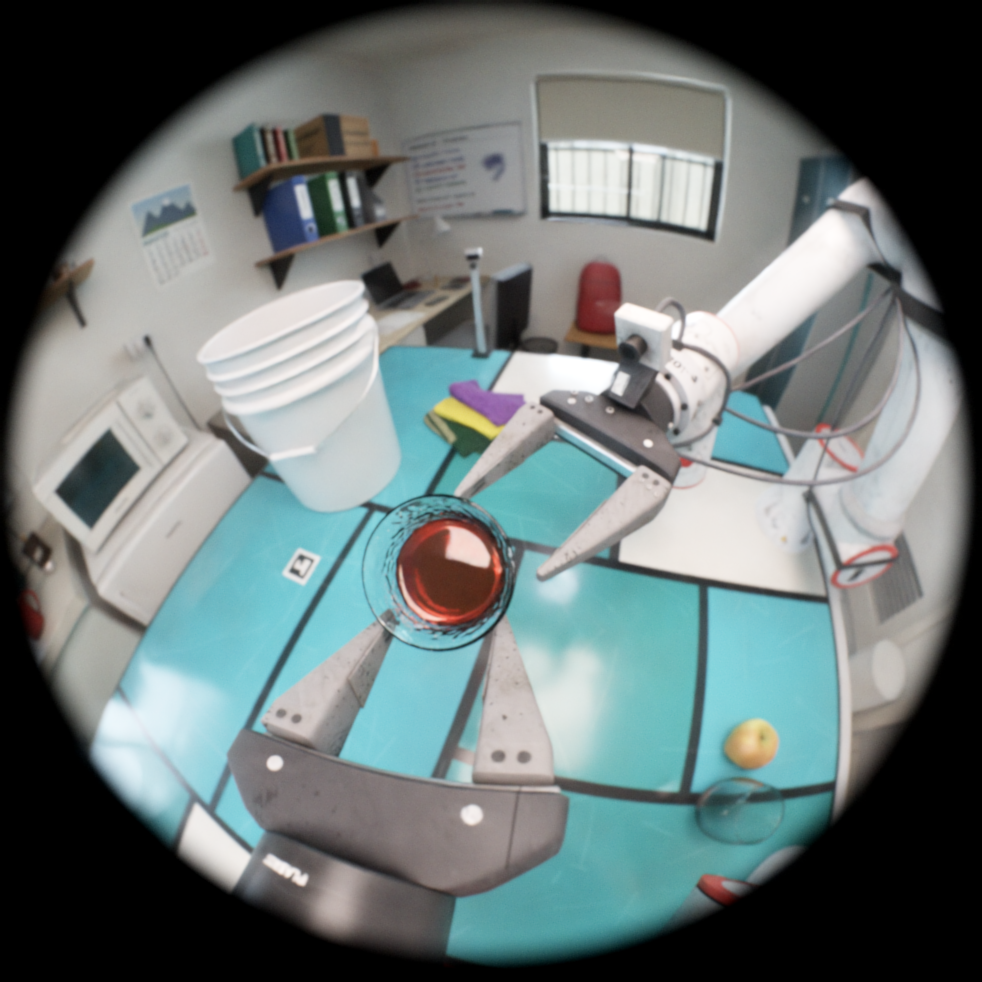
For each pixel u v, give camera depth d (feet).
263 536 1.909
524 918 0.531
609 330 5.872
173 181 1.746
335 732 0.333
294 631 1.466
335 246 4.763
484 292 6.774
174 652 1.308
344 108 3.228
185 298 2.733
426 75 3.279
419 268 7.009
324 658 1.372
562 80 2.974
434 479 2.144
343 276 5.232
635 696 1.168
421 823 0.189
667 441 0.651
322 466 1.695
